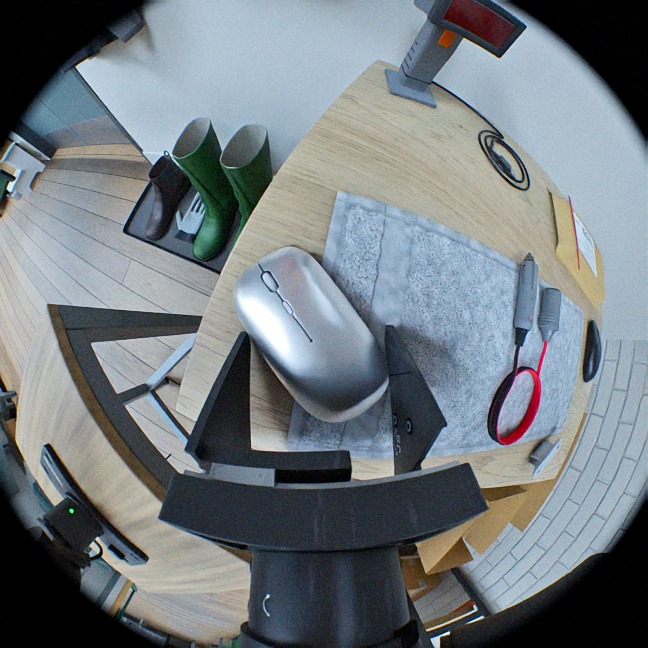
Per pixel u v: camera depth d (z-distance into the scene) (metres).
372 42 0.136
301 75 0.230
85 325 0.142
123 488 0.100
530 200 0.173
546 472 0.177
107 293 0.629
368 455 0.140
